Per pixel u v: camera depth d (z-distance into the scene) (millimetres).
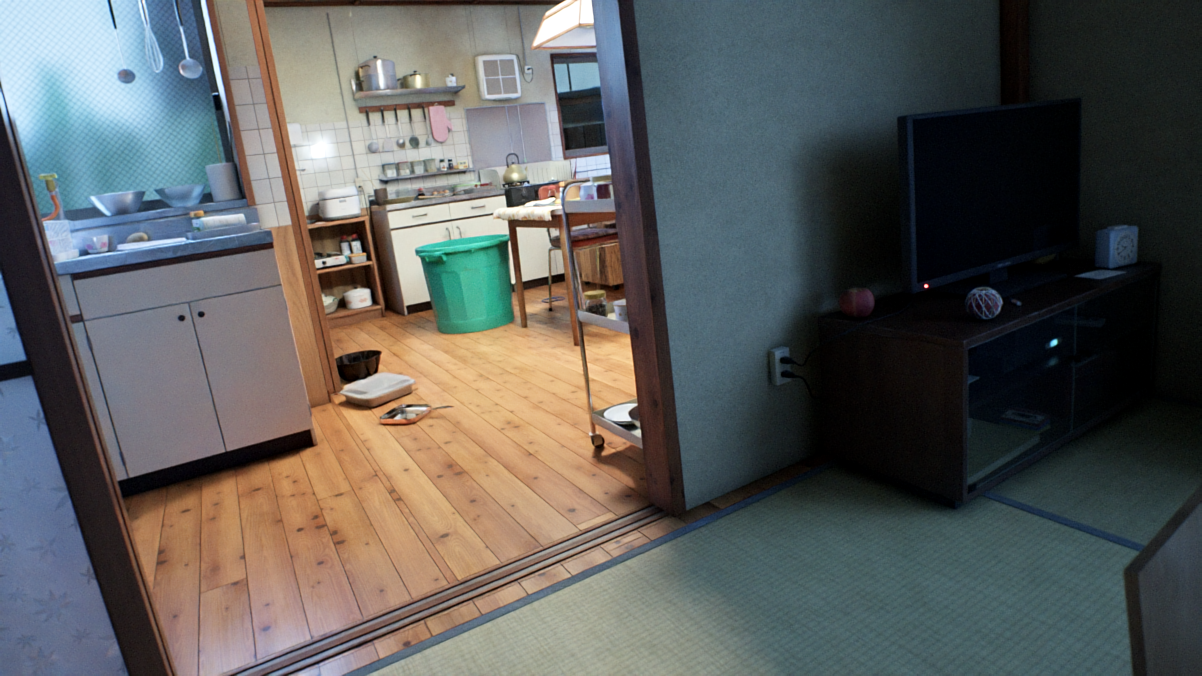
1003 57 2100
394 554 1657
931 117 1586
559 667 1204
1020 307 1586
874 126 1856
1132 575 636
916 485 1580
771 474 1820
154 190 2645
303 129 4859
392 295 5108
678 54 1511
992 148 1702
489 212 5061
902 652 1129
